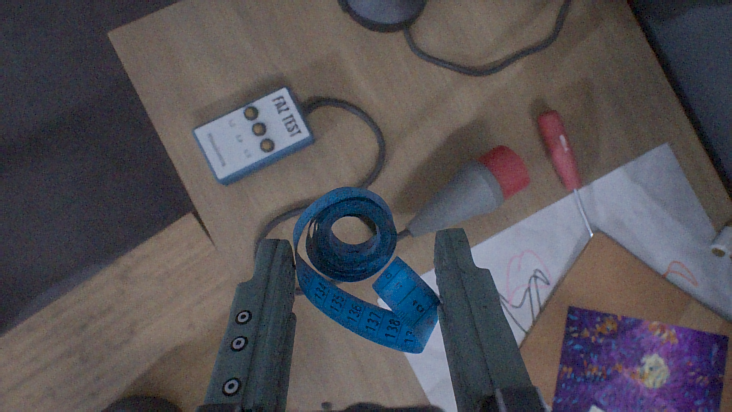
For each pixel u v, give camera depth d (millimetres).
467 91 488
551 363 474
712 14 446
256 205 463
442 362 469
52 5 1198
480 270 140
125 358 559
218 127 434
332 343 461
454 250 149
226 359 117
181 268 571
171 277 569
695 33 472
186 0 469
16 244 1157
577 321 478
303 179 468
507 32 496
